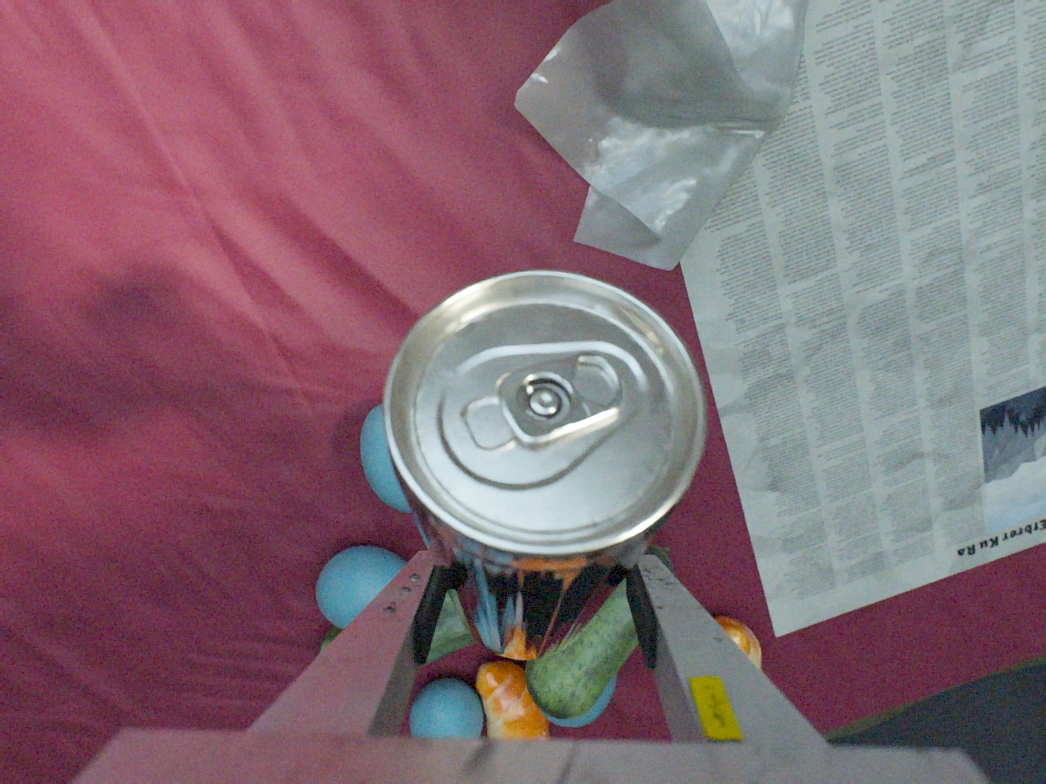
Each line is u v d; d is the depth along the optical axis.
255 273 0.380
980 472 0.490
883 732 0.572
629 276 0.405
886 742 0.564
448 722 0.453
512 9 0.345
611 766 0.061
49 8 0.323
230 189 0.362
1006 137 0.398
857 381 0.450
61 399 0.394
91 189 0.354
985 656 0.563
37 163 0.347
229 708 0.495
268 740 0.064
